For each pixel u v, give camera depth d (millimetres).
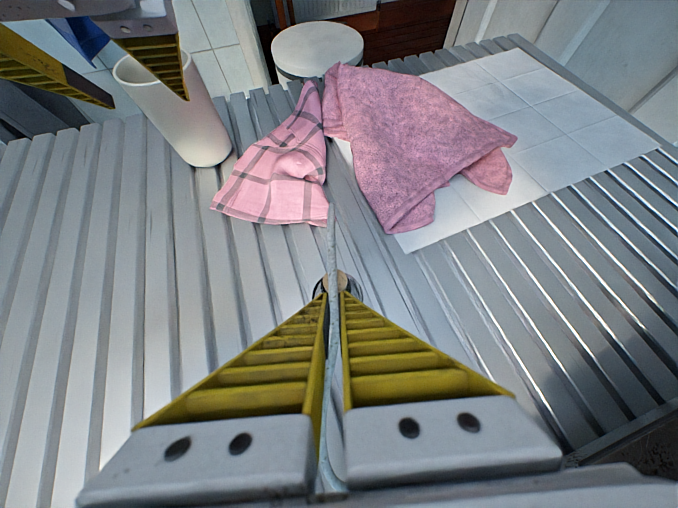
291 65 709
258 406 63
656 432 154
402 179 275
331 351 131
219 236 275
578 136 342
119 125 365
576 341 226
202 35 698
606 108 369
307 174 285
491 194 298
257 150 328
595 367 216
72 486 180
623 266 254
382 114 315
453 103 310
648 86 534
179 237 275
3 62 153
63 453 189
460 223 280
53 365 217
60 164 329
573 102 377
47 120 614
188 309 238
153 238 275
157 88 226
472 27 884
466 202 293
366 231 276
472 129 300
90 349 223
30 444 192
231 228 294
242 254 265
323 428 132
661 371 210
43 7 117
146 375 213
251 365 80
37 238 277
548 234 272
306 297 255
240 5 666
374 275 252
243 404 63
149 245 271
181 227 281
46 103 672
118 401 204
